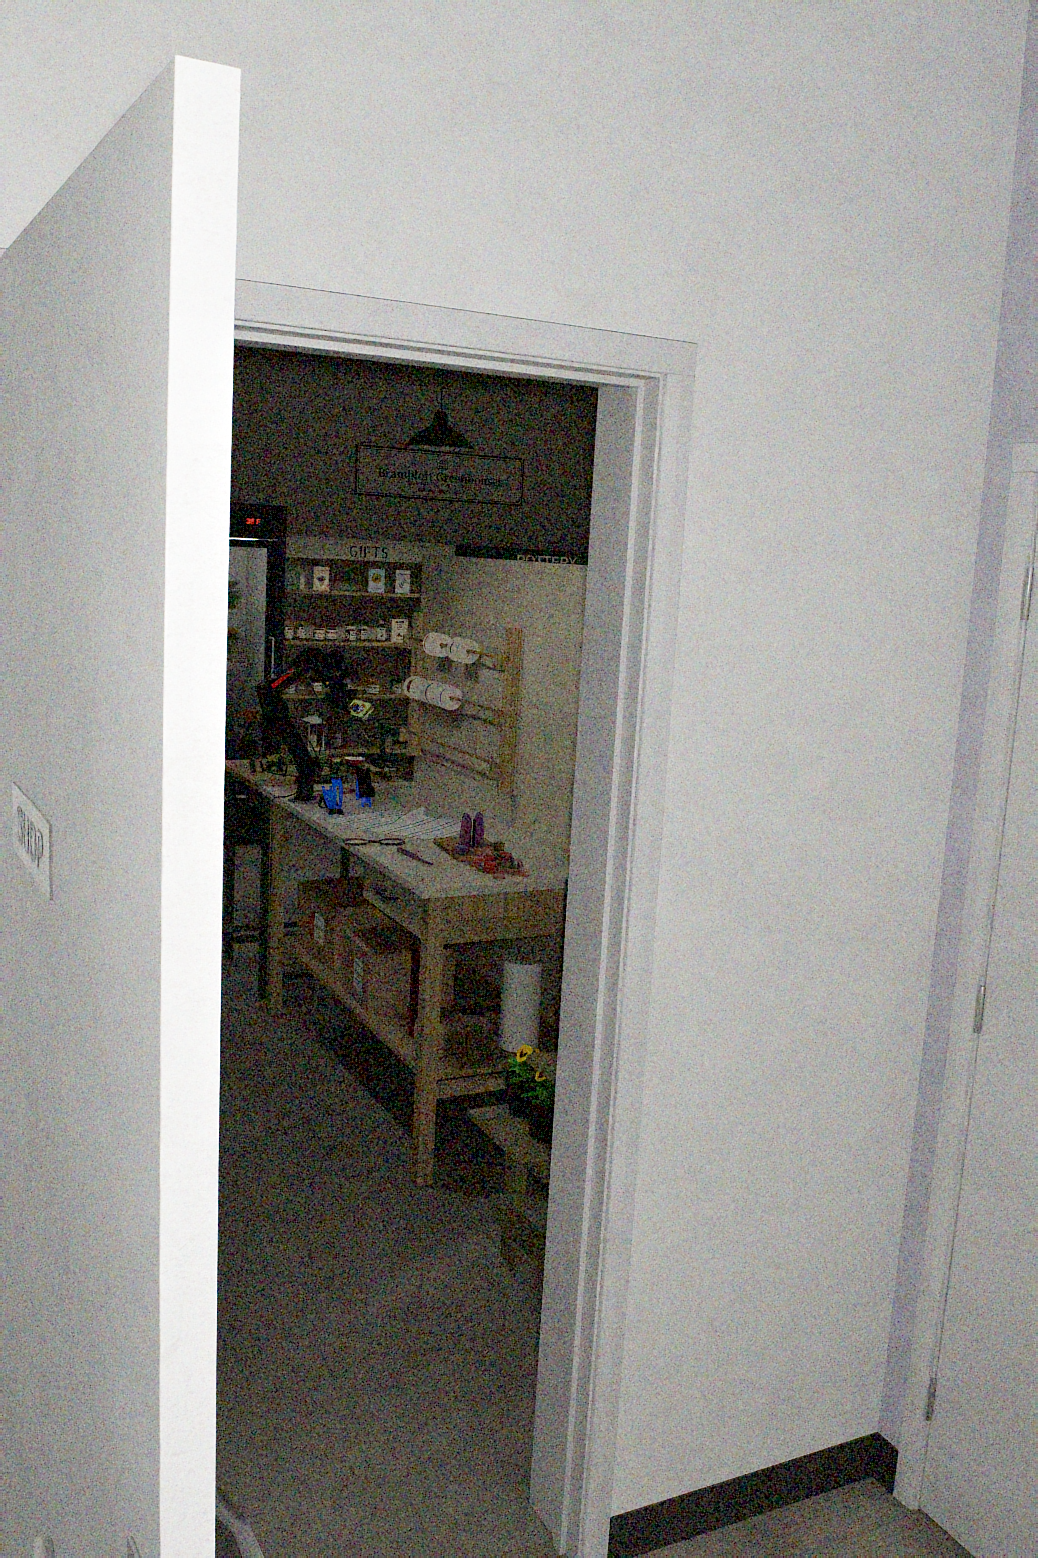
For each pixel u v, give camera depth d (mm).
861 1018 2510
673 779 2227
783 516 2236
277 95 1759
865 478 2299
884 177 2212
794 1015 2435
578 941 2380
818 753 2355
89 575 1024
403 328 1888
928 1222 2586
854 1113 2545
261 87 1748
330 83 1787
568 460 9467
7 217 1641
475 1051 4122
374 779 5522
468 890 3794
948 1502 2571
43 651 1214
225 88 790
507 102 1901
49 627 1183
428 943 3788
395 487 8913
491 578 4716
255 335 1854
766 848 2340
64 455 1100
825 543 2285
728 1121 2408
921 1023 2584
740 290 2125
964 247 2311
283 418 8519
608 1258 2338
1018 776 2382
